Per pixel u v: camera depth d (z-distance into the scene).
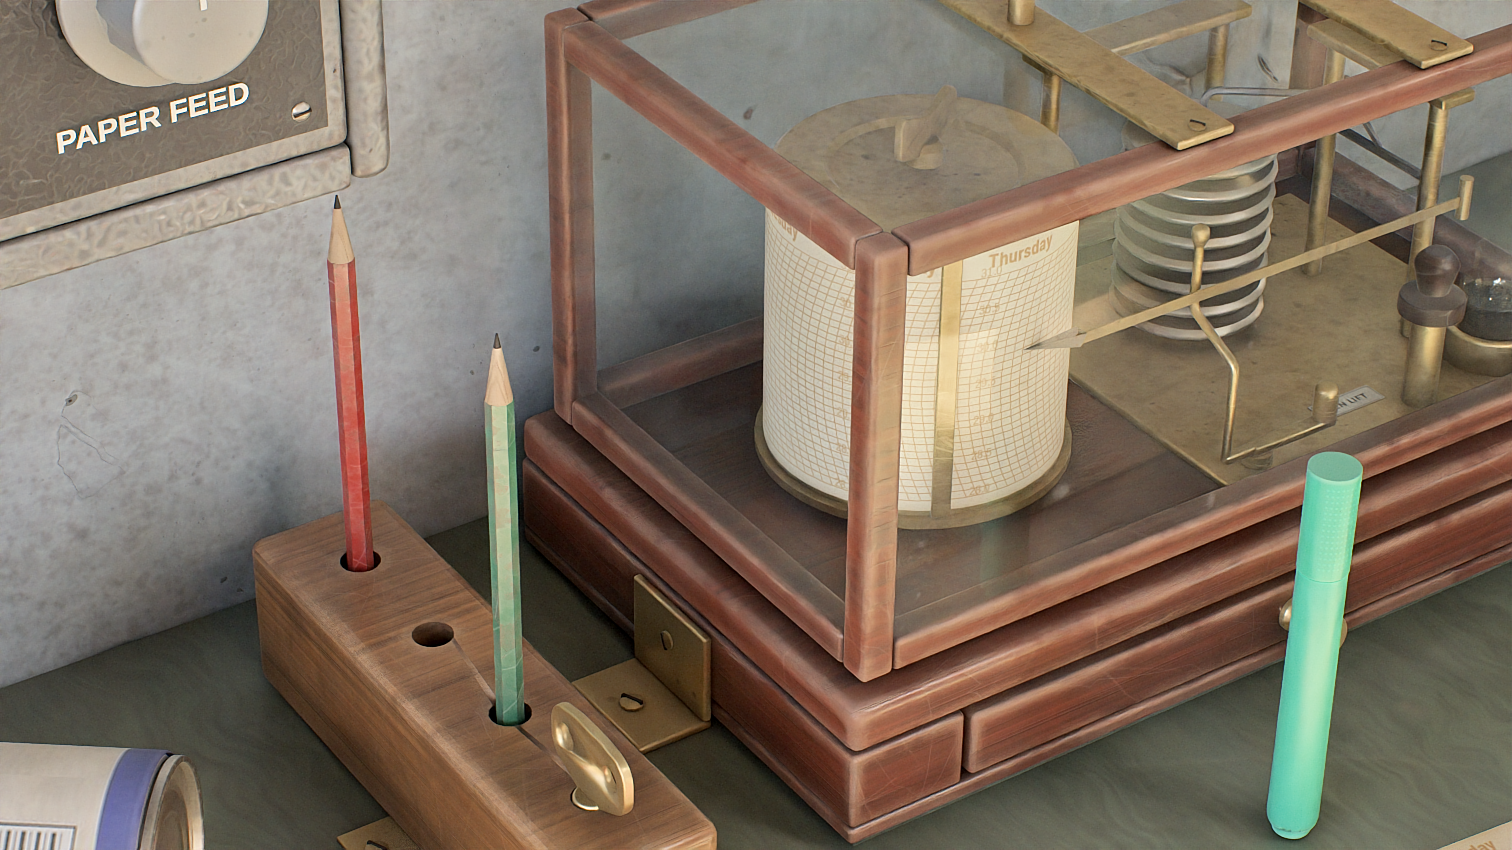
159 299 1.007
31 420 1.001
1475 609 1.080
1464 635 1.068
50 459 1.012
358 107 0.810
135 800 0.875
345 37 0.801
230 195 0.801
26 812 0.873
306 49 0.793
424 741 0.943
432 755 0.942
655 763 1.010
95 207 0.781
